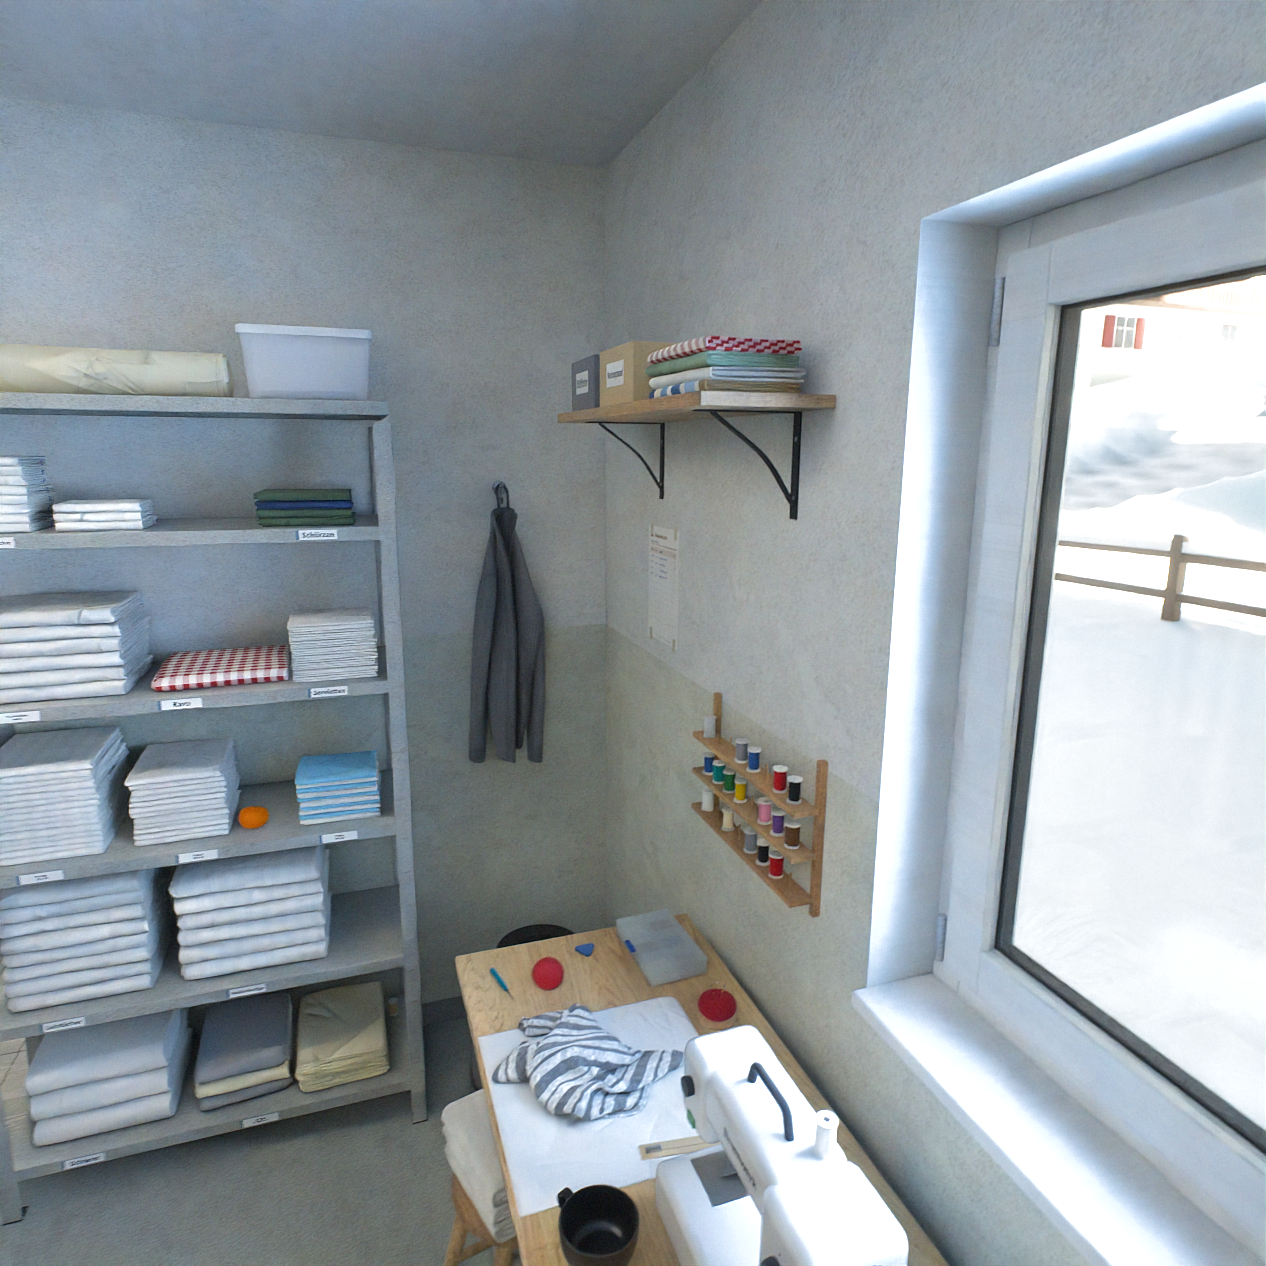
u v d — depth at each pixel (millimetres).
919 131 1118
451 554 2440
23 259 1976
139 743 2265
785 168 1447
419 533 2398
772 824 1537
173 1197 2079
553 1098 1387
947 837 1349
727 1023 1596
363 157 2166
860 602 1314
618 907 2700
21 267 1978
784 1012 1645
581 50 1671
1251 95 734
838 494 1354
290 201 2132
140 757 2112
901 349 1181
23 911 1935
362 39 1631
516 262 2340
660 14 1532
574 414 1941
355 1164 2177
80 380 1795
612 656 2592
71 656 1871
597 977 1750
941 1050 1219
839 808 1409
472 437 2394
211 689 1966
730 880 1852
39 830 1912
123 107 1963
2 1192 1985
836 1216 907
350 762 2218
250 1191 2097
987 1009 1285
